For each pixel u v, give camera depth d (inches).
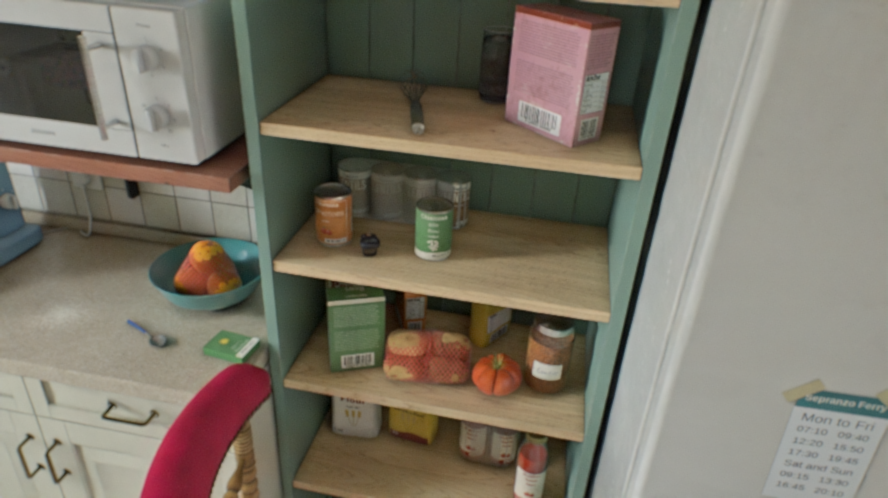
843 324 29.14
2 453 60.37
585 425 51.97
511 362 54.86
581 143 43.02
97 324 55.67
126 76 42.42
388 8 51.86
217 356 52.40
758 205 27.31
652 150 39.27
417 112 44.32
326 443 65.84
